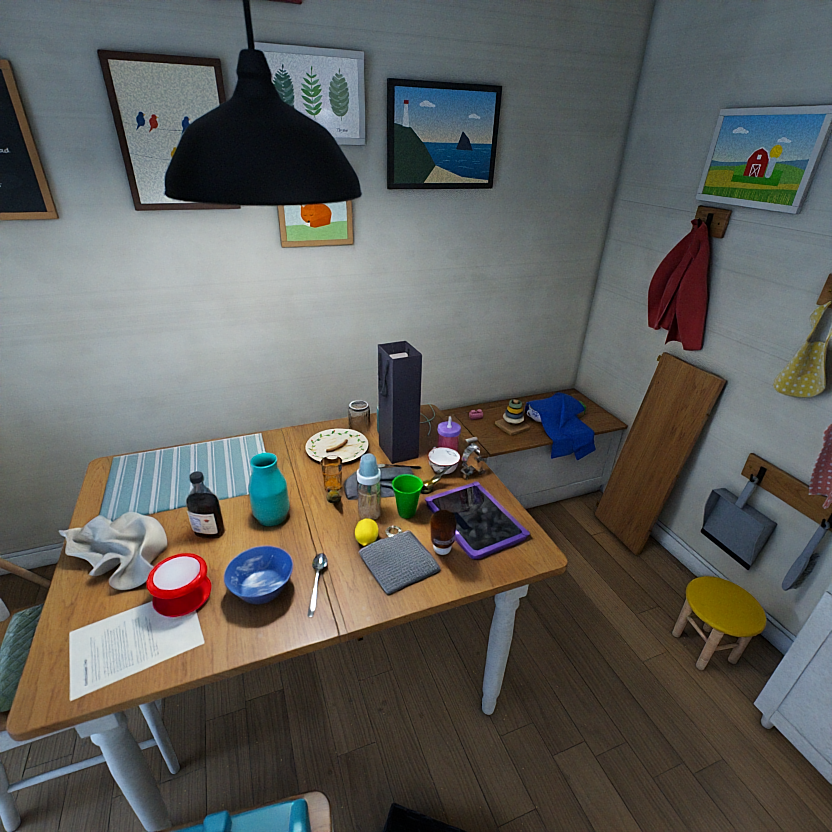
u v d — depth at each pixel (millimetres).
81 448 1990
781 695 1524
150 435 2067
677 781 1503
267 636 1043
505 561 1246
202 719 1621
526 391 2711
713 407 2013
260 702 1674
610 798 1459
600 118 2117
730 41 1724
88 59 1459
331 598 1132
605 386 2588
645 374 2321
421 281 2178
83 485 1460
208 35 1530
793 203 1601
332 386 2266
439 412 1902
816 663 1414
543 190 2181
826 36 1466
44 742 1548
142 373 1937
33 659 984
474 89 1861
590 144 2158
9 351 1740
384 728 1613
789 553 1815
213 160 832
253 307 1970
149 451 1616
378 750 1555
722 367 1948
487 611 2020
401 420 1529
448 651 1859
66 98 1482
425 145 1897
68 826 1365
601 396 2629
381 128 1829
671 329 2071
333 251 1979
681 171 1980
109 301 1778
